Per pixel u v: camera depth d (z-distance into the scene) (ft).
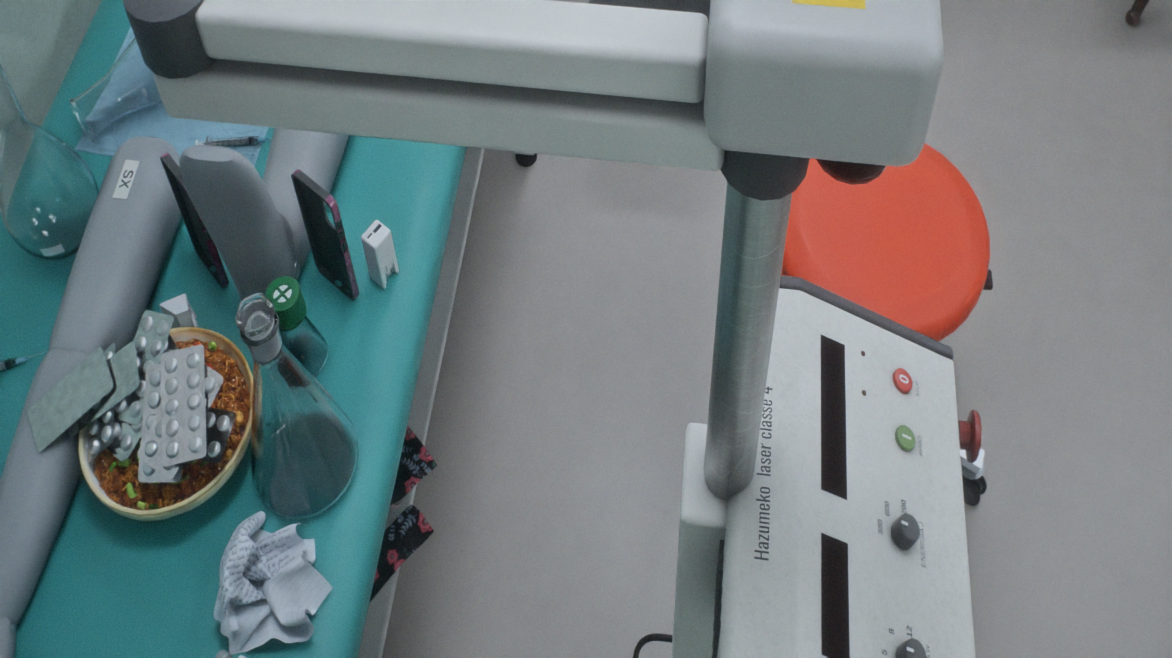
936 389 3.362
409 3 2.145
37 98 5.972
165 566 4.126
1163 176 8.104
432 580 6.615
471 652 6.386
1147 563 6.584
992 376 7.264
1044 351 7.354
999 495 6.828
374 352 4.600
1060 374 7.262
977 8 9.049
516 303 7.635
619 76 2.102
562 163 8.279
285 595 3.970
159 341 4.166
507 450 7.052
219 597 3.903
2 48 5.652
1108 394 7.178
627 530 6.756
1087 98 8.515
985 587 6.527
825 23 1.888
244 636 3.939
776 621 2.803
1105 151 8.237
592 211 8.038
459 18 2.120
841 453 3.102
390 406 4.500
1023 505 6.790
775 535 2.922
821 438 3.098
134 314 4.546
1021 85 8.598
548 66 2.108
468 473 6.974
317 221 4.589
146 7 2.143
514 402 7.232
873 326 3.377
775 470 3.019
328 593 4.070
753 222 2.296
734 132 2.011
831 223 5.763
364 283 4.778
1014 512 6.768
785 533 2.924
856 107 1.936
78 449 4.226
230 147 5.189
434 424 7.159
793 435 3.073
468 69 2.140
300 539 4.085
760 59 1.900
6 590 3.933
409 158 5.142
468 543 6.732
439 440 7.099
